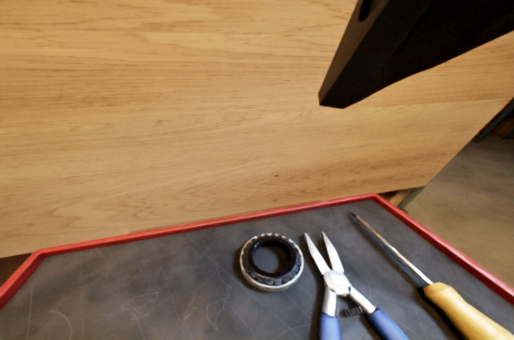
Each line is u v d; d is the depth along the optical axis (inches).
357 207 10.49
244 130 10.55
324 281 6.63
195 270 7.30
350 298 6.13
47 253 7.87
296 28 7.63
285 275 6.41
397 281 6.81
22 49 6.28
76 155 9.36
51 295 6.56
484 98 13.16
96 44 6.61
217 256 7.84
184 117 9.22
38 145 8.60
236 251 8.05
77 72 7.04
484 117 14.72
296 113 10.53
